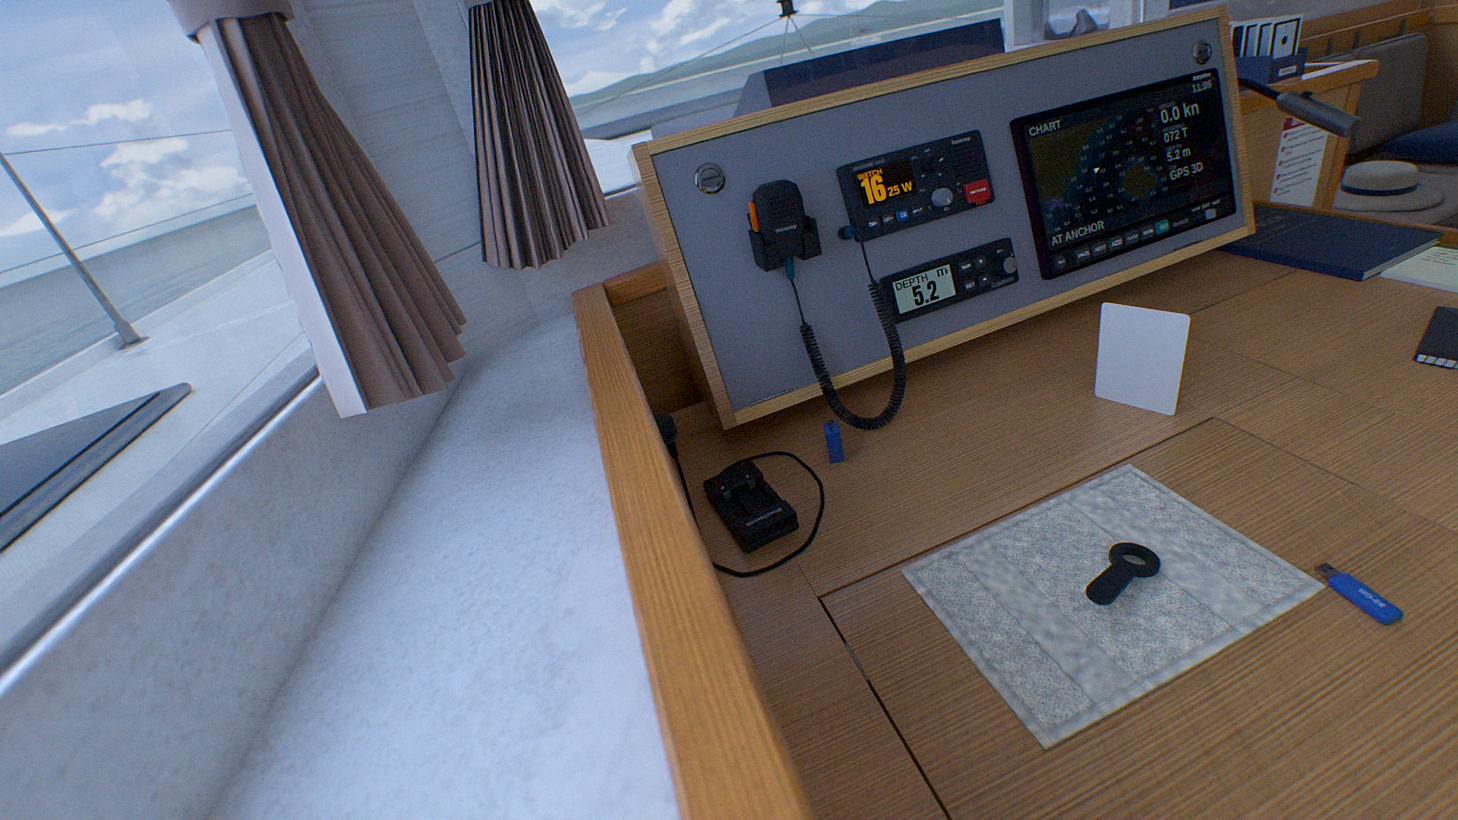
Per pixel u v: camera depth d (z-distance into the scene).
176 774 0.247
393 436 0.504
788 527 0.622
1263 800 0.324
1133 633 0.434
